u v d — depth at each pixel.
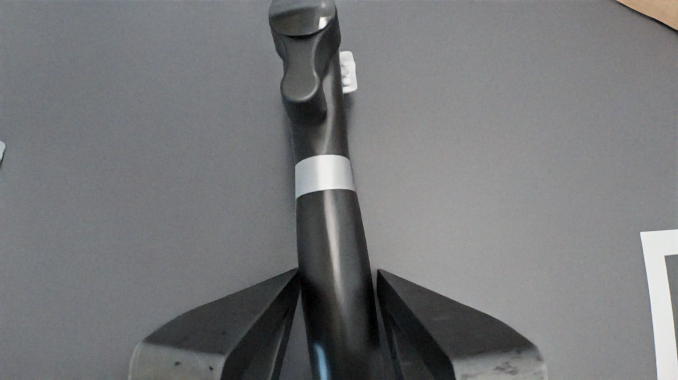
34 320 0.155
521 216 0.156
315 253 0.127
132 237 0.165
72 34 0.215
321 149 0.137
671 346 0.133
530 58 0.181
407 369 0.107
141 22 0.210
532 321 0.143
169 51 0.199
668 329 0.135
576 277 0.146
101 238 0.166
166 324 0.079
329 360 0.119
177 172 0.174
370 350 0.122
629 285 0.143
